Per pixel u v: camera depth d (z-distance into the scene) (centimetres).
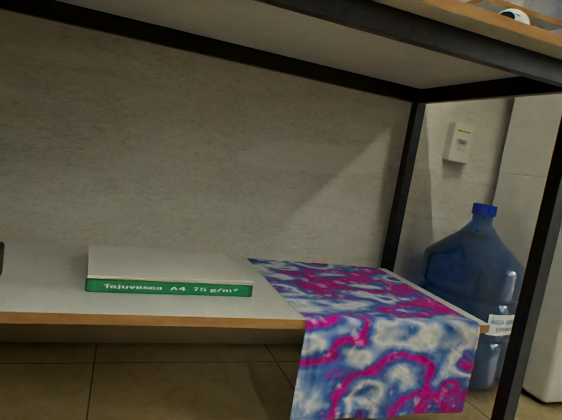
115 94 105.8
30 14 93.8
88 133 105.4
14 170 101.8
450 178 141.0
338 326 82.0
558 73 79.4
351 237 133.1
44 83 100.7
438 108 135.1
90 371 100.3
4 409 83.0
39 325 108.5
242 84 115.0
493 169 145.8
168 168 112.7
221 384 103.8
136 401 92.0
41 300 69.7
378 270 128.0
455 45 71.7
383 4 66.6
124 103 106.8
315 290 98.4
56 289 75.1
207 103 113.0
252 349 124.5
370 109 127.9
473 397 117.7
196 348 119.6
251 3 76.2
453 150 135.5
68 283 78.8
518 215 131.4
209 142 114.9
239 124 116.6
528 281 87.3
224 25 93.2
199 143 114.1
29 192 103.5
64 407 86.4
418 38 69.4
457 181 142.0
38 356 103.0
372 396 87.1
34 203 104.3
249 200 121.0
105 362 105.1
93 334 113.0
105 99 105.3
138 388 96.8
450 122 137.2
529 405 118.5
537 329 121.8
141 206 112.2
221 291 84.7
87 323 68.0
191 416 90.0
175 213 115.2
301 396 81.7
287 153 122.2
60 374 97.2
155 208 113.4
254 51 109.9
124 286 78.1
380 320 85.5
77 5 96.1
